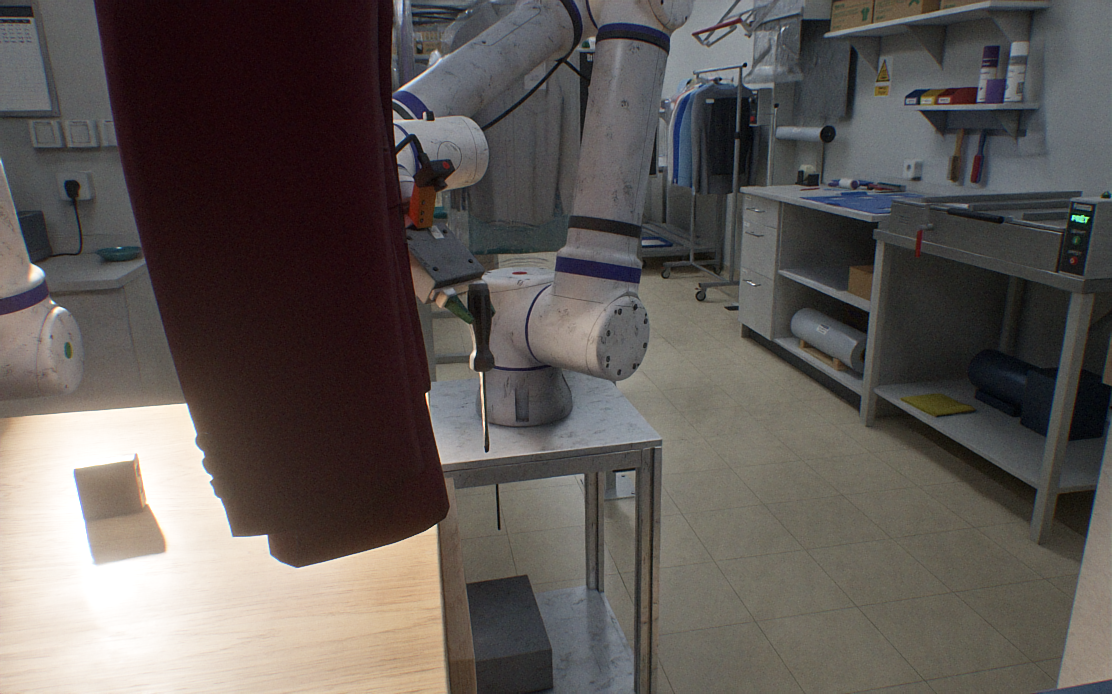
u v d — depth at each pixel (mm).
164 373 2454
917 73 3954
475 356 914
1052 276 2276
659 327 4951
